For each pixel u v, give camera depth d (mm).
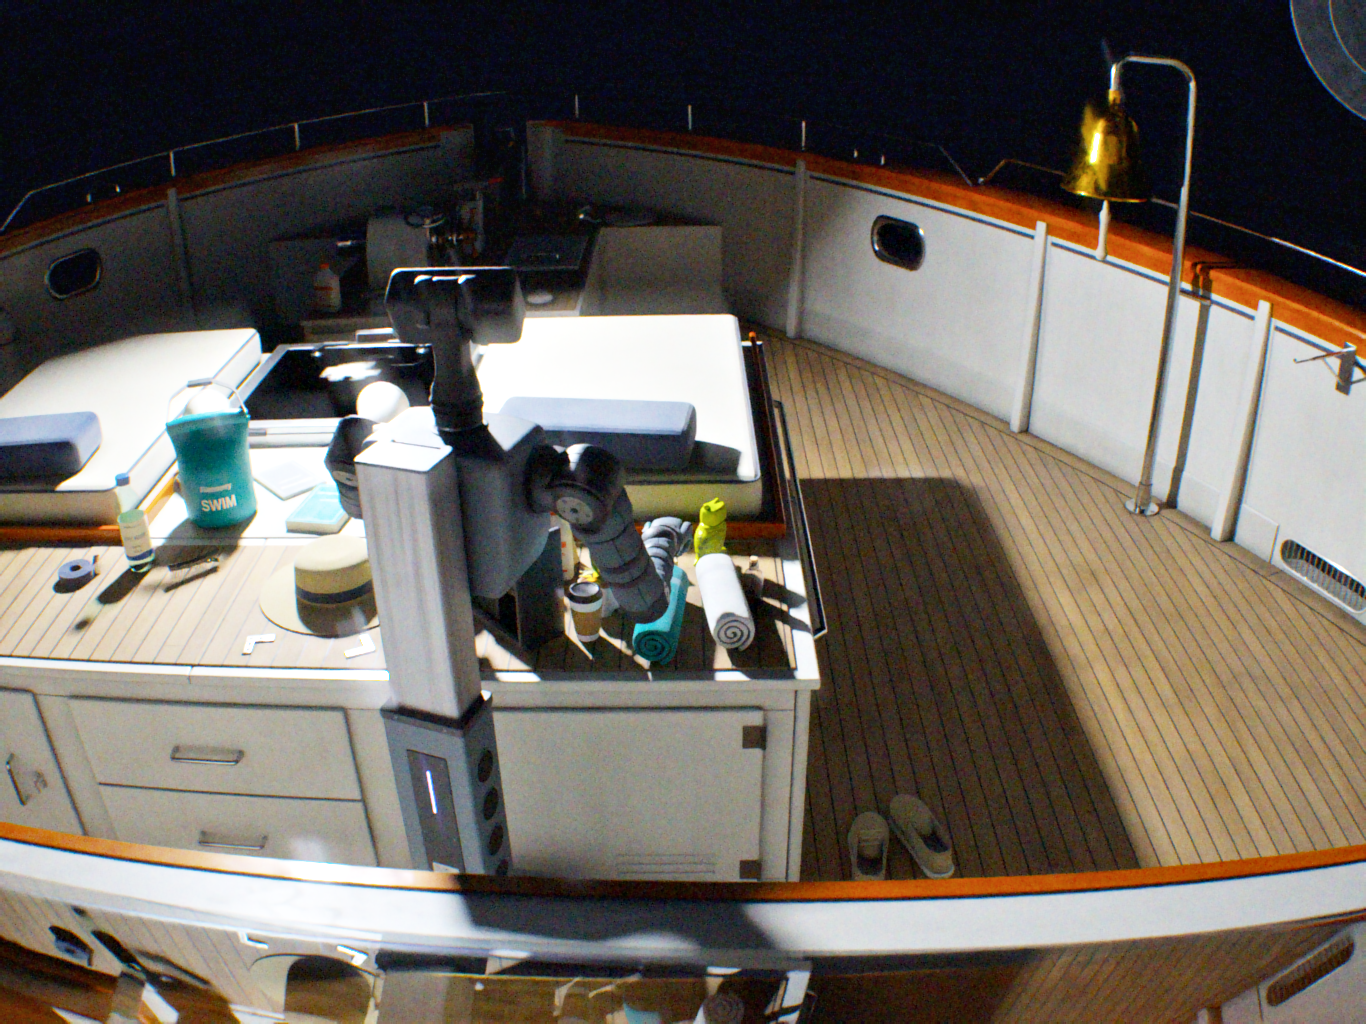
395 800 2347
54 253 4859
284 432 3123
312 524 2694
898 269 5036
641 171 5962
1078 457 4437
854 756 2914
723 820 2346
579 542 2662
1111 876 1125
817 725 3028
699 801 2322
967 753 2911
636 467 2694
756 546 2630
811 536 3914
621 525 1658
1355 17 2403
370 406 2877
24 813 2379
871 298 5220
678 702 2233
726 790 2310
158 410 3070
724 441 2832
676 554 2137
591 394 3101
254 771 2295
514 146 6270
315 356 3595
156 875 1062
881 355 5269
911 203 4857
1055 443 4539
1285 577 3620
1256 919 1002
